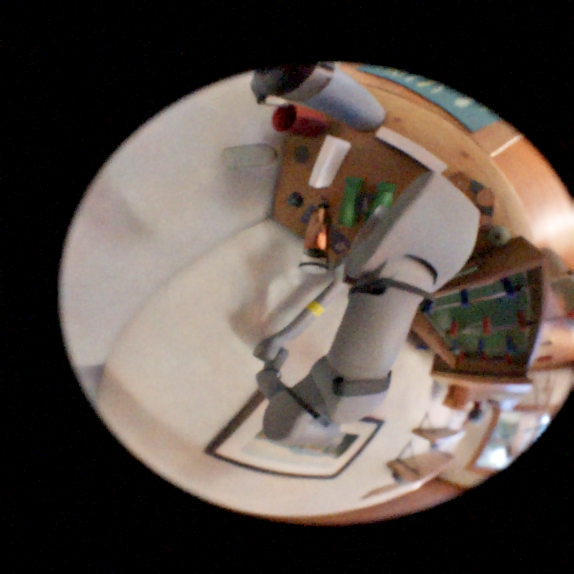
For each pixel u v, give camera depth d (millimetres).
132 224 87
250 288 396
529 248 76
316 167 197
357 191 234
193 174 127
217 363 283
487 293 218
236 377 291
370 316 91
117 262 91
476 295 245
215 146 102
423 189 51
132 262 131
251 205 359
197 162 109
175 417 141
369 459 285
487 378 305
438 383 629
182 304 286
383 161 168
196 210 212
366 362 85
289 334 297
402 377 520
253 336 355
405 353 573
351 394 76
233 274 385
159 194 100
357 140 145
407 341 603
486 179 82
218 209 268
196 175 135
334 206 329
